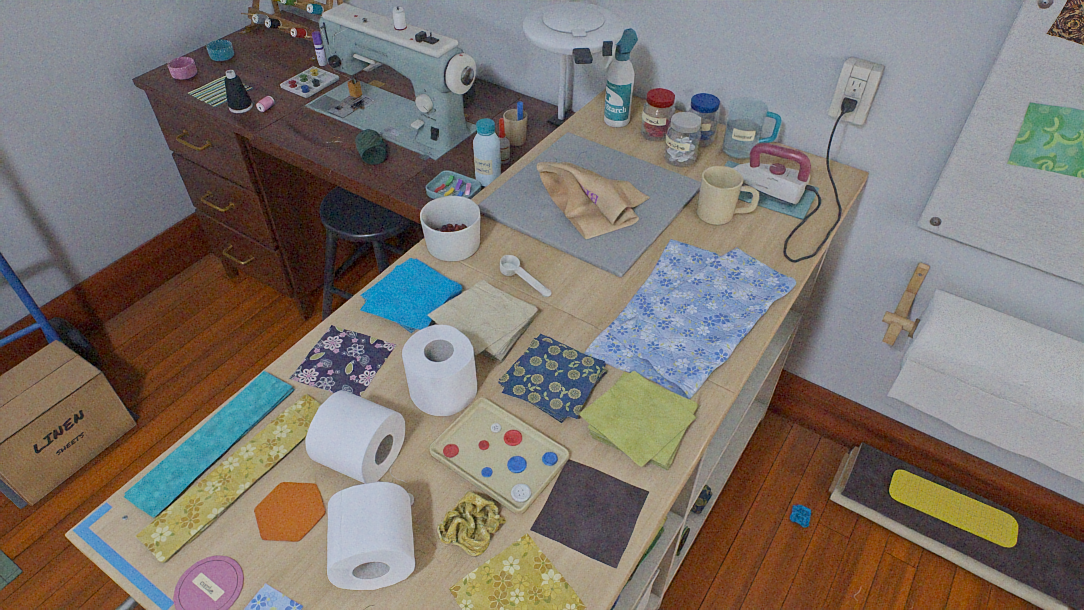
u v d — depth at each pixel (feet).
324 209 6.938
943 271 5.293
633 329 4.030
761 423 7.026
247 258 7.620
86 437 6.517
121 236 7.714
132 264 7.894
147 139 7.519
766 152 4.739
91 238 7.441
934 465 6.363
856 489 6.165
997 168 4.561
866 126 4.972
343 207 6.973
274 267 7.376
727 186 4.706
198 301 8.133
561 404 3.617
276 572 3.051
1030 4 3.960
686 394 3.691
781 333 5.816
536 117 6.206
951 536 5.875
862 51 4.694
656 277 4.333
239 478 3.332
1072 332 5.028
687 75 5.506
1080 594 5.540
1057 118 4.209
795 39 4.889
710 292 4.237
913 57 4.545
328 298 7.606
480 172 5.414
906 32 4.482
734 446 6.536
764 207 4.814
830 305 6.041
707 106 5.110
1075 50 3.970
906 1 4.380
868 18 4.556
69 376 6.312
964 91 4.498
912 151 4.899
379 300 4.101
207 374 7.402
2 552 6.042
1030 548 5.785
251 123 6.107
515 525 3.209
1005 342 4.668
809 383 6.666
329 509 2.976
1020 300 5.099
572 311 4.134
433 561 3.090
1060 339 4.651
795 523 6.292
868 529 6.257
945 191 4.831
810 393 6.700
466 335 3.893
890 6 4.446
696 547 6.131
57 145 6.790
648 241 4.508
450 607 2.954
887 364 6.076
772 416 7.085
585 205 4.724
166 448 6.779
